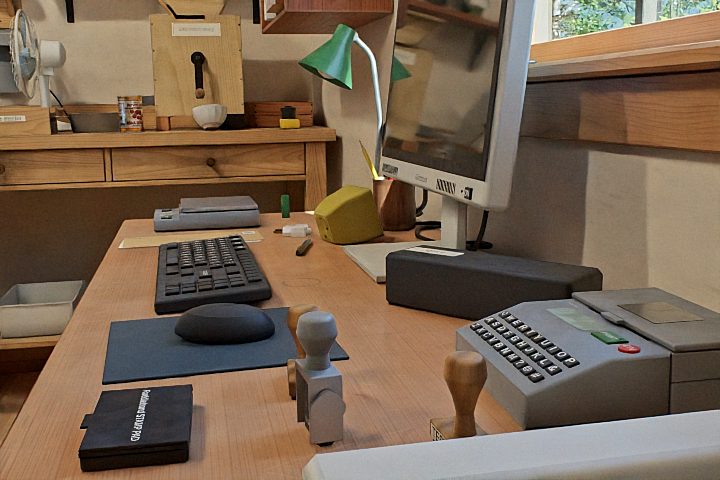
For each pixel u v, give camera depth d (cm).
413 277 89.1
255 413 60.6
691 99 73.1
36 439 56.5
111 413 56.9
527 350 61.5
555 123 100.4
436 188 106.5
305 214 170.0
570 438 39.9
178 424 54.7
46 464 52.5
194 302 90.5
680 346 56.9
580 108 93.8
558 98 99.2
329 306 92.3
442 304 86.8
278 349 75.4
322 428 53.9
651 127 79.7
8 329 247.2
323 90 277.8
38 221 288.3
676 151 78.6
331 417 53.5
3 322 246.5
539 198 110.1
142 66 287.4
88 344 79.0
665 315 64.6
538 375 56.9
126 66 286.2
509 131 89.0
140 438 52.5
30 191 286.1
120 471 51.3
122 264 119.1
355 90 225.5
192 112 243.4
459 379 50.6
